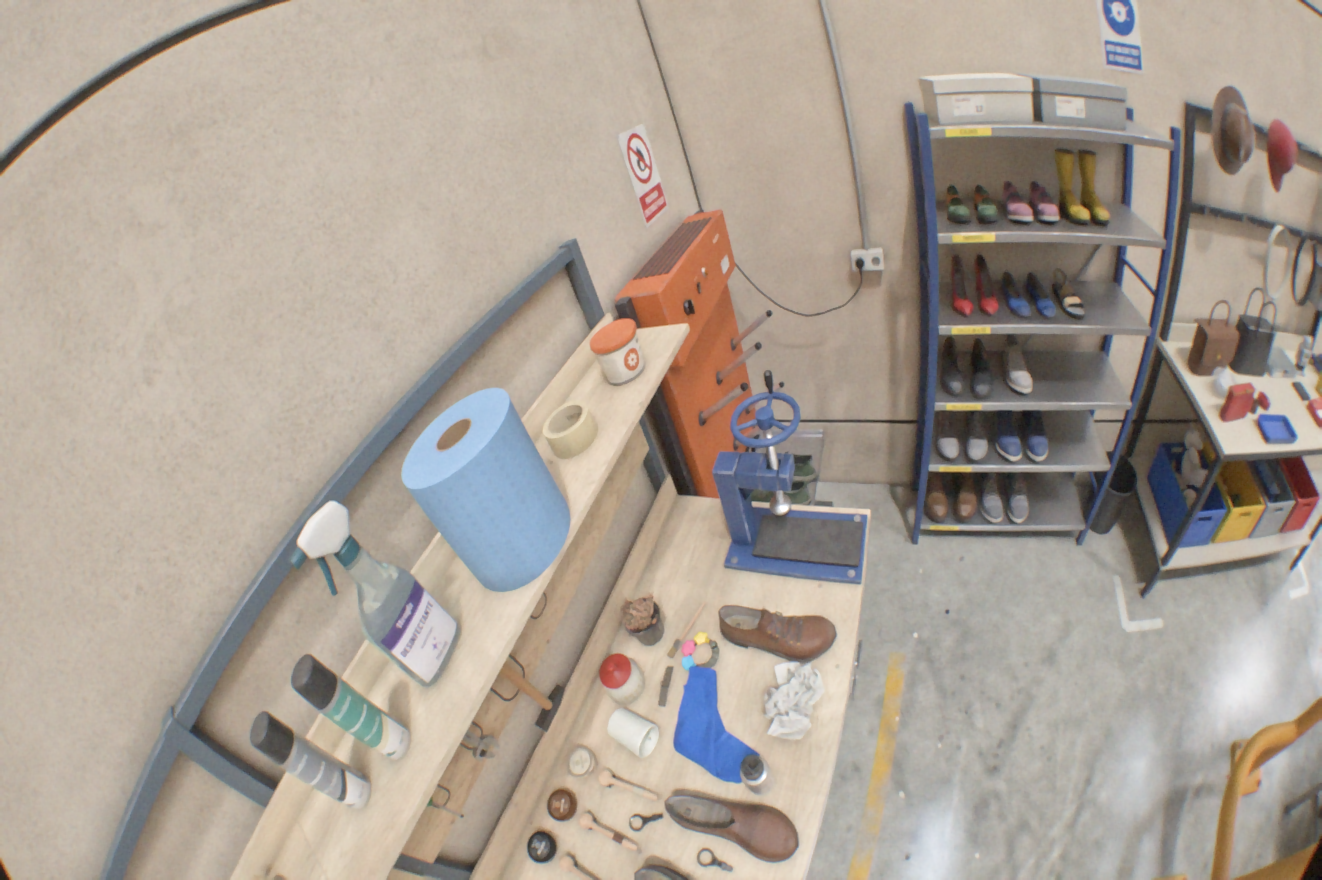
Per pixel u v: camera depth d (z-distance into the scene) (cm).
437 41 65.4
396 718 47.9
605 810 77.8
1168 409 107.3
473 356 81.1
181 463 33.3
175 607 29.8
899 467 209.9
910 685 142.0
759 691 88.9
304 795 37.8
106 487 22.1
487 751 66.3
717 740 82.0
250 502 42.8
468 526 53.5
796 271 176.7
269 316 45.5
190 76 26.0
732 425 95.1
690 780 78.4
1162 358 96.8
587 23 107.3
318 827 34.5
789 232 167.9
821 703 81.2
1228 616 57.5
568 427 87.1
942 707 128.8
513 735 85.2
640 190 135.3
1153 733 62.7
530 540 58.8
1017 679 118.8
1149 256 88.0
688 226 148.2
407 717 47.8
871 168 137.7
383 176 60.6
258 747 27.4
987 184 118.0
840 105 129.2
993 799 92.4
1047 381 124.4
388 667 55.5
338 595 54.5
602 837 72.9
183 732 24.3
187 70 25.2
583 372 103.1
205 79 28.5
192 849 19.0
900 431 197.6
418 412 70.2
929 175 101.9
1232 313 64.1
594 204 114.4
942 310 132.5
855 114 128.7
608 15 116.4
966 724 118.8
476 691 48.9
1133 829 45.0
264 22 34.1
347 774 37.1
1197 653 64.1
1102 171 87.1
